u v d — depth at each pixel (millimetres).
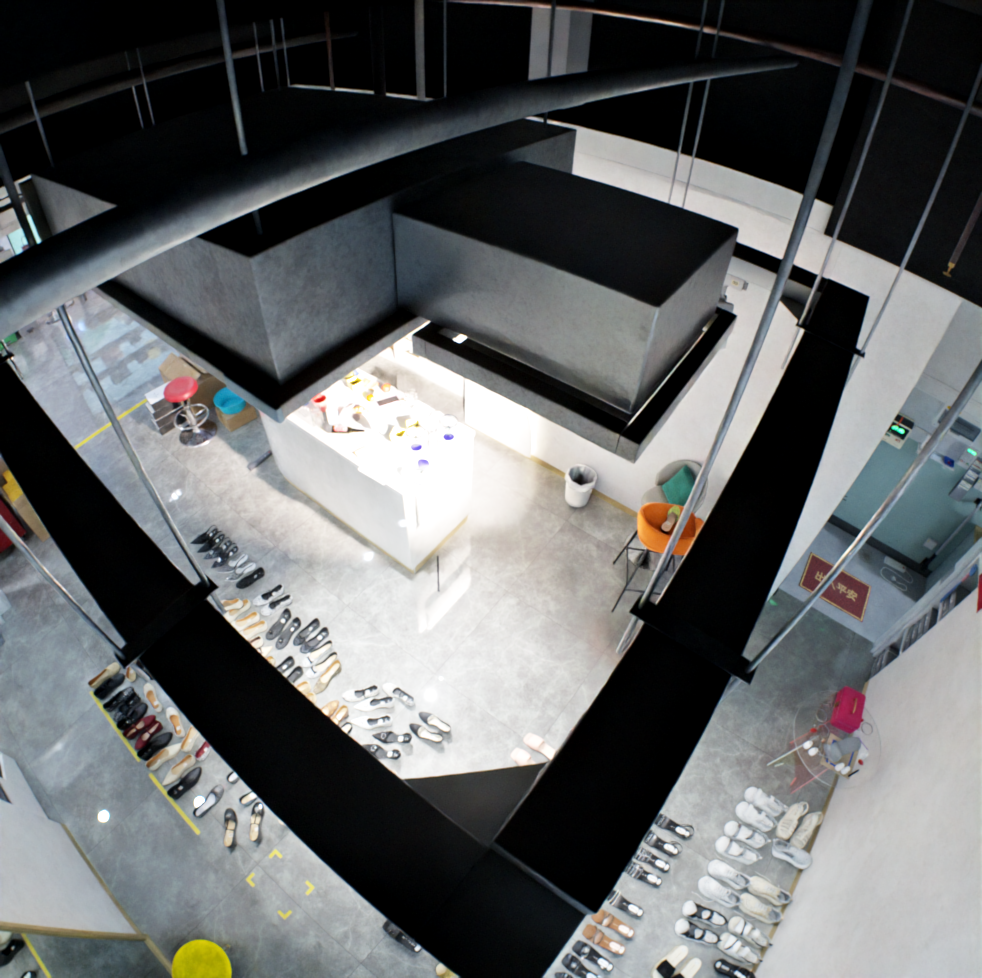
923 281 1789
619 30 2115
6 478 4105
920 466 344
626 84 833
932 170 1527
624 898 2633
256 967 2341
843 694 2733
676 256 842
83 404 5373
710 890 2588
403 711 3411
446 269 938
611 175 2926
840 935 1856
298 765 580
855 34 223
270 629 3716
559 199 987
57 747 3050
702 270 844
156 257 968
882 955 1512
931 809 1851
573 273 789
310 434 3781
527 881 504
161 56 2609
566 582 4073
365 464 3584
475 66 2653
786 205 1993
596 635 3786
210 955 2185
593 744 557
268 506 4497
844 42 1603
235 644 677
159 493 4563
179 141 1271
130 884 2555
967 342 2172
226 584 3990
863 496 4094
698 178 2164
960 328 2163
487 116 620
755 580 693
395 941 2496
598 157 2388
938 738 2133
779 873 2668
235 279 818
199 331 1029
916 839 1819
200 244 826
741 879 2632
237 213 442
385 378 5617
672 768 537
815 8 1587
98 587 721
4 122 1734
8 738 3036
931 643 2755
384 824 542
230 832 2819
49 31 820
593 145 2364
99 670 3455
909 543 4004
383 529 3926
